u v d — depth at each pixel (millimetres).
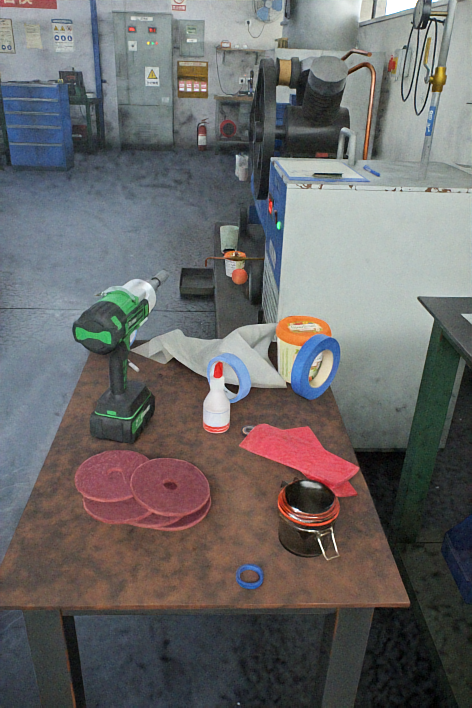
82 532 787
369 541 790
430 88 3110
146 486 806
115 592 700
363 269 1613
